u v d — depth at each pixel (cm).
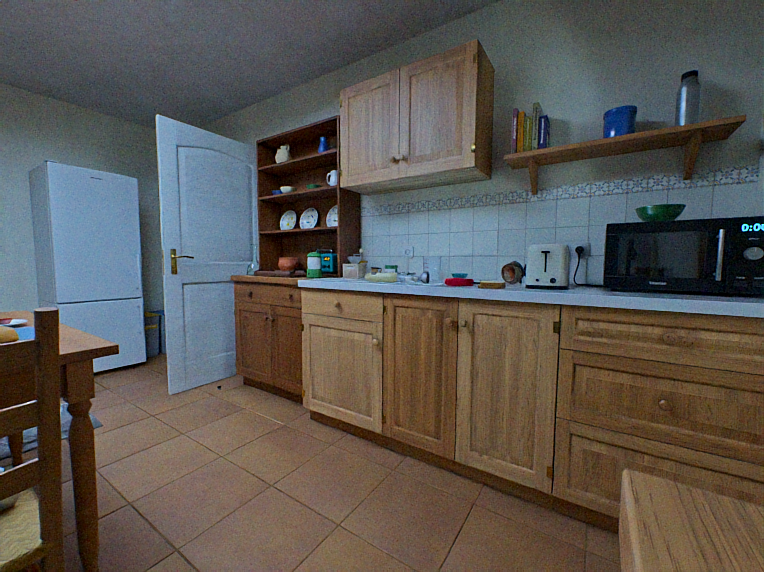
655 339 108.0
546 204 176.4
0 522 70.0
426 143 180.1
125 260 296.9
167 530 122.7
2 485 59.2
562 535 121.5
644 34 150.7
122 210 293.3
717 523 14.1
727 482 100.7
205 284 263.5
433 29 206.1
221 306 275.0
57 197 257.9
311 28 206.1
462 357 144.9
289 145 274.0
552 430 126.6
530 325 129.1
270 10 191.5
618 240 126.9
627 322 111.8
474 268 200.1
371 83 197.2
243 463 163.7
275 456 169.7
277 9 190.7
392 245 231.4
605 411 117.3
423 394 157.0
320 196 256.7
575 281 171.1
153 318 341.7
